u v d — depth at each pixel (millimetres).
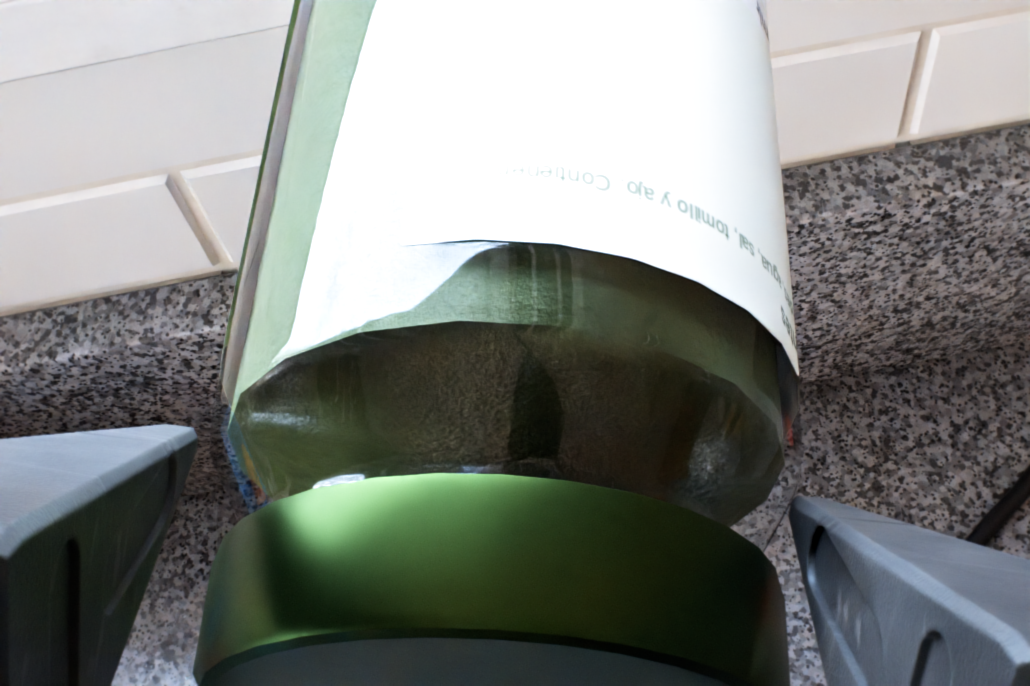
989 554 118
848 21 304
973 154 344
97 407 370
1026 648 84
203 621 138
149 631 406
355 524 121
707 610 121
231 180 322
